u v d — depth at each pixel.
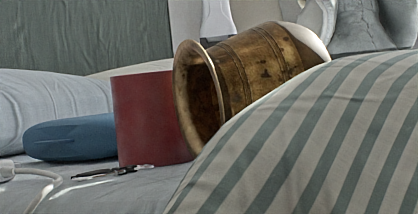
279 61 0.850
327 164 0.575
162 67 1.898
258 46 0.860
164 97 0.945
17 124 1.308
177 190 0.600
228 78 0.843
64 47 2.159
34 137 1.152
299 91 0.620
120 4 2.375
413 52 0.665
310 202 0.566
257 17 2.779
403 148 0.564
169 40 2.585
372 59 0.647
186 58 0.898
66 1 2.179
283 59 0.851
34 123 1.338
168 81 0.948
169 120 0.947
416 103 0.586
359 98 0.602
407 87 0.599
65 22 2.169
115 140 1.061
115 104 0.964
